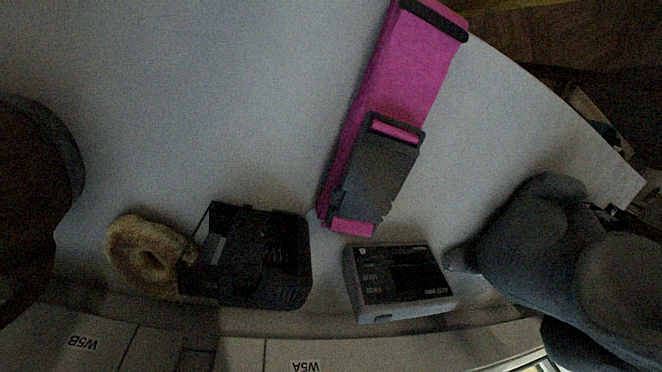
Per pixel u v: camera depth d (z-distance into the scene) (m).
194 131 0.159
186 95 0.145
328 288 0.278
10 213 0.088
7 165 0.087
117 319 0.210
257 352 0.223
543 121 0.200
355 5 0.133
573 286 0.145
